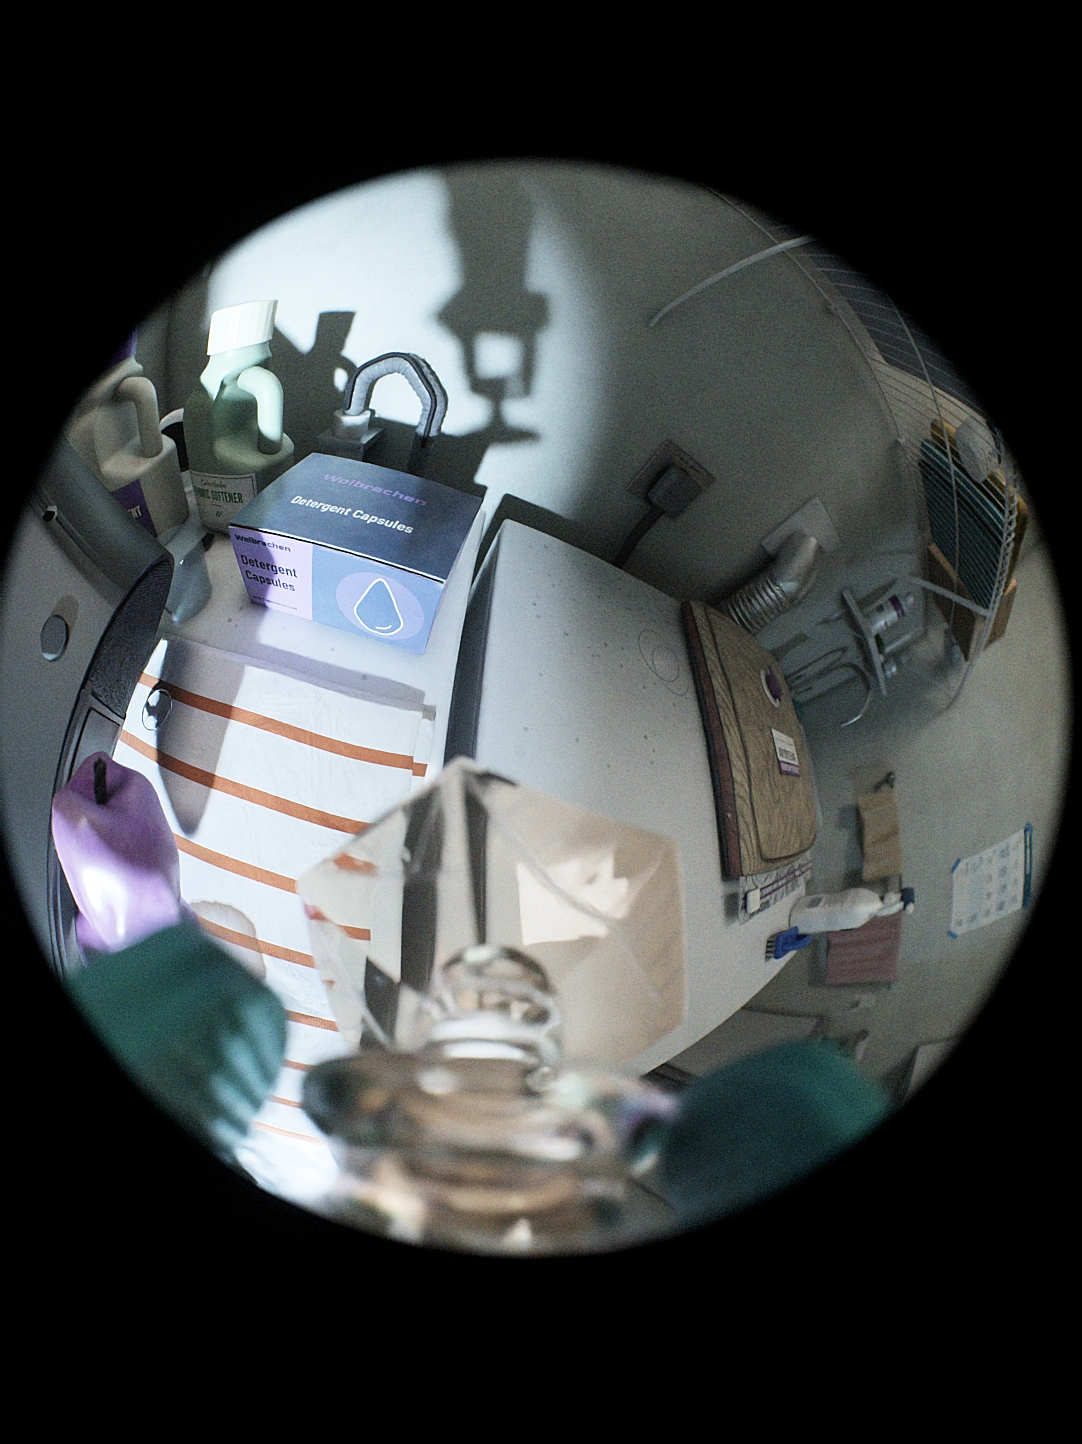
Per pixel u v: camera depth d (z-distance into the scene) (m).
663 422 0.308
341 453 0.293
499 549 0.344
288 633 0.196
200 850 0.111
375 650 0.227
